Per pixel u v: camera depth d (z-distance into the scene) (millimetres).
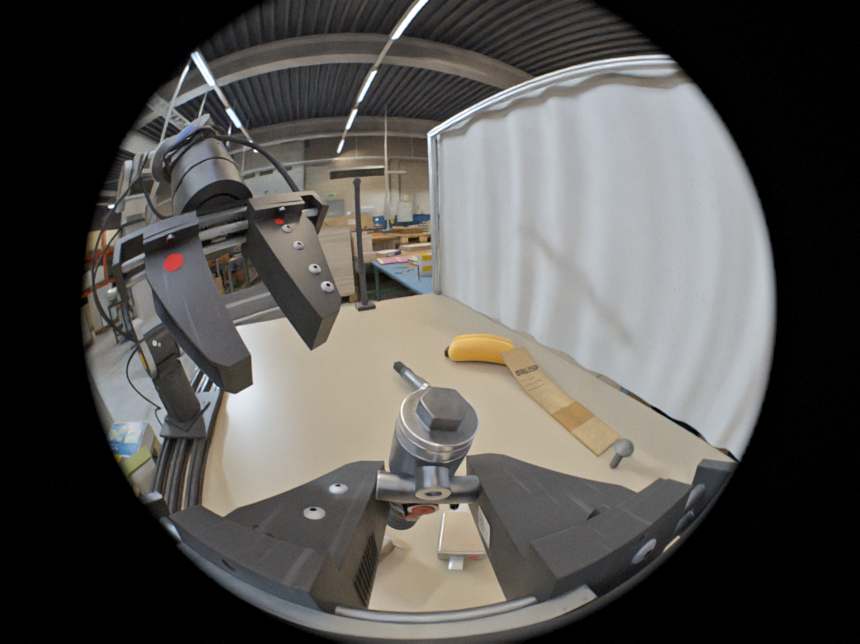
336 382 447
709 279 187
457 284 886
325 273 115
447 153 764
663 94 138
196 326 62
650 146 224
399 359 528
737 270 129
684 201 205
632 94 196
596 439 269
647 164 244
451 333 640
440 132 739
